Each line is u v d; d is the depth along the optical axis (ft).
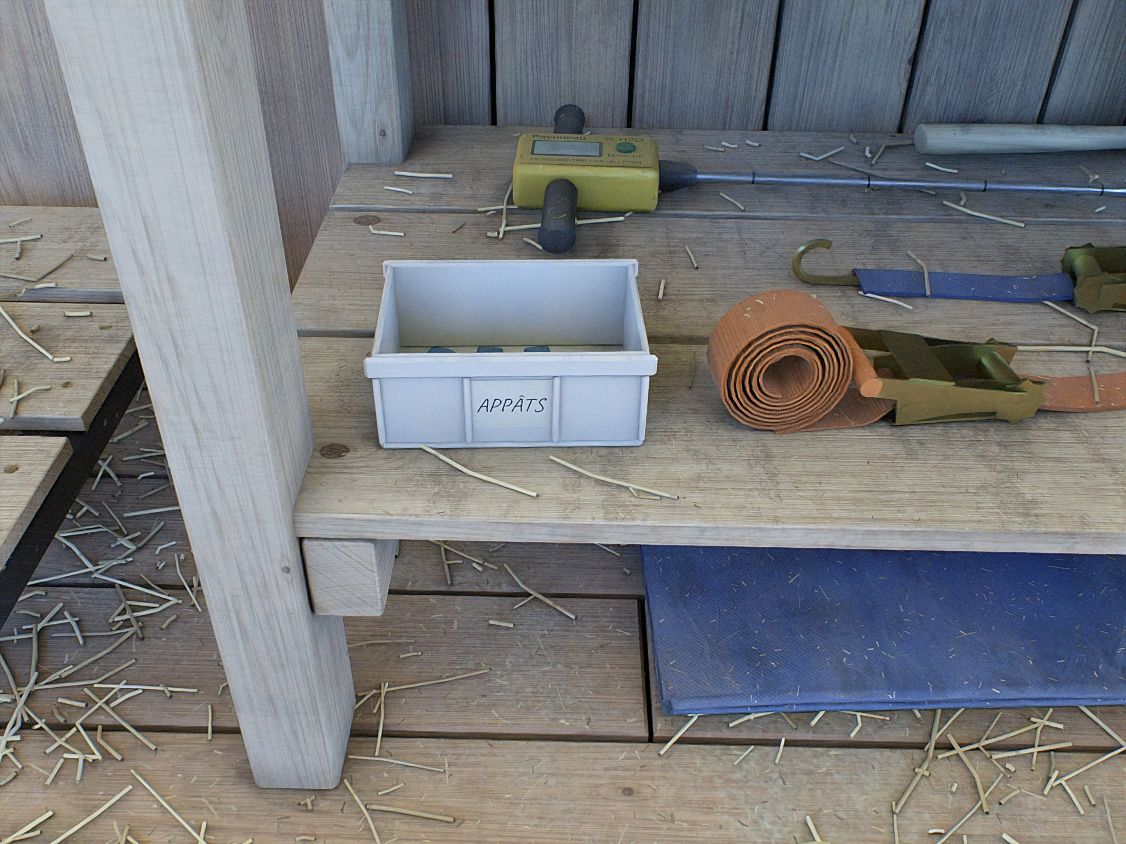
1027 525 1.983
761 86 3.526
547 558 3.088
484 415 2.088
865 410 2.236
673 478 2.079
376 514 1.986
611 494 2.038
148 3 1.389
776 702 2.593
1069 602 2.877
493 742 2.581
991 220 3.021
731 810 2.441
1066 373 2.389
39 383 2.579
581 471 2.071
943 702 2.652
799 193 3.125
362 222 2.938
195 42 1.429
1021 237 2.918
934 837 2.394
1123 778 2.523
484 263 2.289
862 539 1.993
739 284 2.691
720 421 2.229
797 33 3.419
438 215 2.979
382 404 2.065
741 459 2.129
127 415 3.608
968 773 2.528
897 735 2.611
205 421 1.807
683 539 2.001
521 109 3.589
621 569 3.056
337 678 2.422
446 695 2.689
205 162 1.522
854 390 2.292
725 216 3.027
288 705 2.270
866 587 2.881
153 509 3.206
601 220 2.945
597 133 3.470
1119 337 2.513
